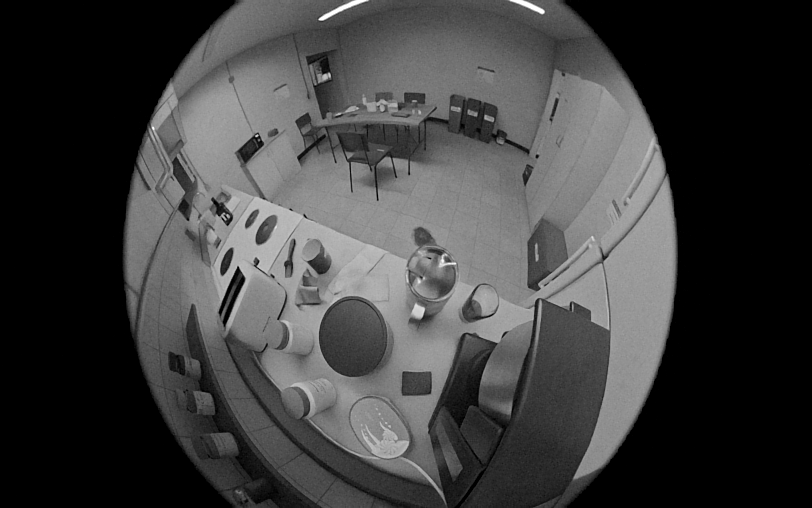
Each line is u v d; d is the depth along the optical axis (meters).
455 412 0.252
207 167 1.018
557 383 0.083
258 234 0.675
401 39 1.775
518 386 0.108
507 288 1.361
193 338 0.135
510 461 0.056
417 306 0.334
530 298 0.538
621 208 0.342
